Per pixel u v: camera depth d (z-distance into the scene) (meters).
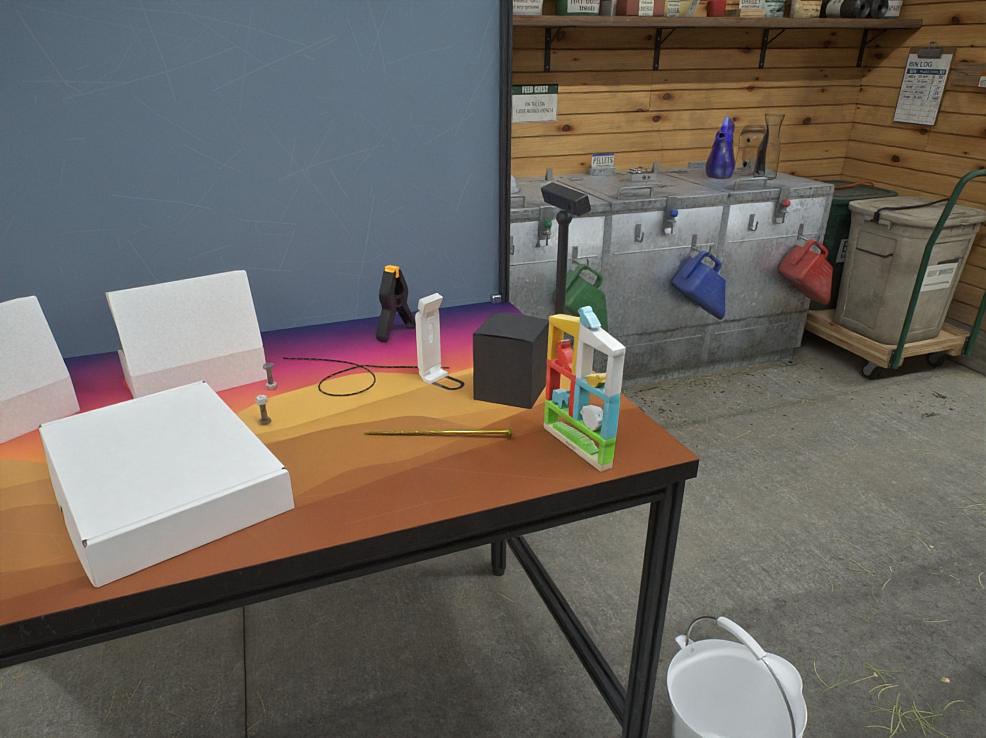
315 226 1.351
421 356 1.166
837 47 3.250
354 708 1.500
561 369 0.965
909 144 3.168
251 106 1.224
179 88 1.173
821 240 2.895
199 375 1.128
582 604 1.777
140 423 0.942
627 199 2.539
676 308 2.798
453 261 1.488
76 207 1.191
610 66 2.920
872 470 2.331
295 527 0.829
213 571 0.760
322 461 0.961
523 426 1.047
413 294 1.486
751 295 2.898
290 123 1.258
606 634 1.686
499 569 1.868
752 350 3.031
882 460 2.387
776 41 3.124
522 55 2.782
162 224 1.251
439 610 1.760
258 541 0.806
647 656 1.130
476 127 1.385
